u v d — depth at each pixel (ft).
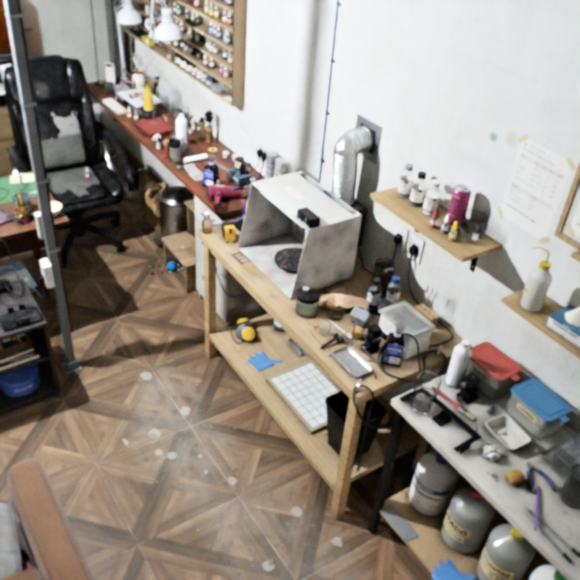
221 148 13.077
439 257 8.895
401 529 8.831
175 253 13.420
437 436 7.454
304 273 9.140
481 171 7.845
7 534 6.897
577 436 7.519
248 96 11.933
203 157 12.545
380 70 8.814
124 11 13.827
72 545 6.828
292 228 10.615
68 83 13.883
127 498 9.578
